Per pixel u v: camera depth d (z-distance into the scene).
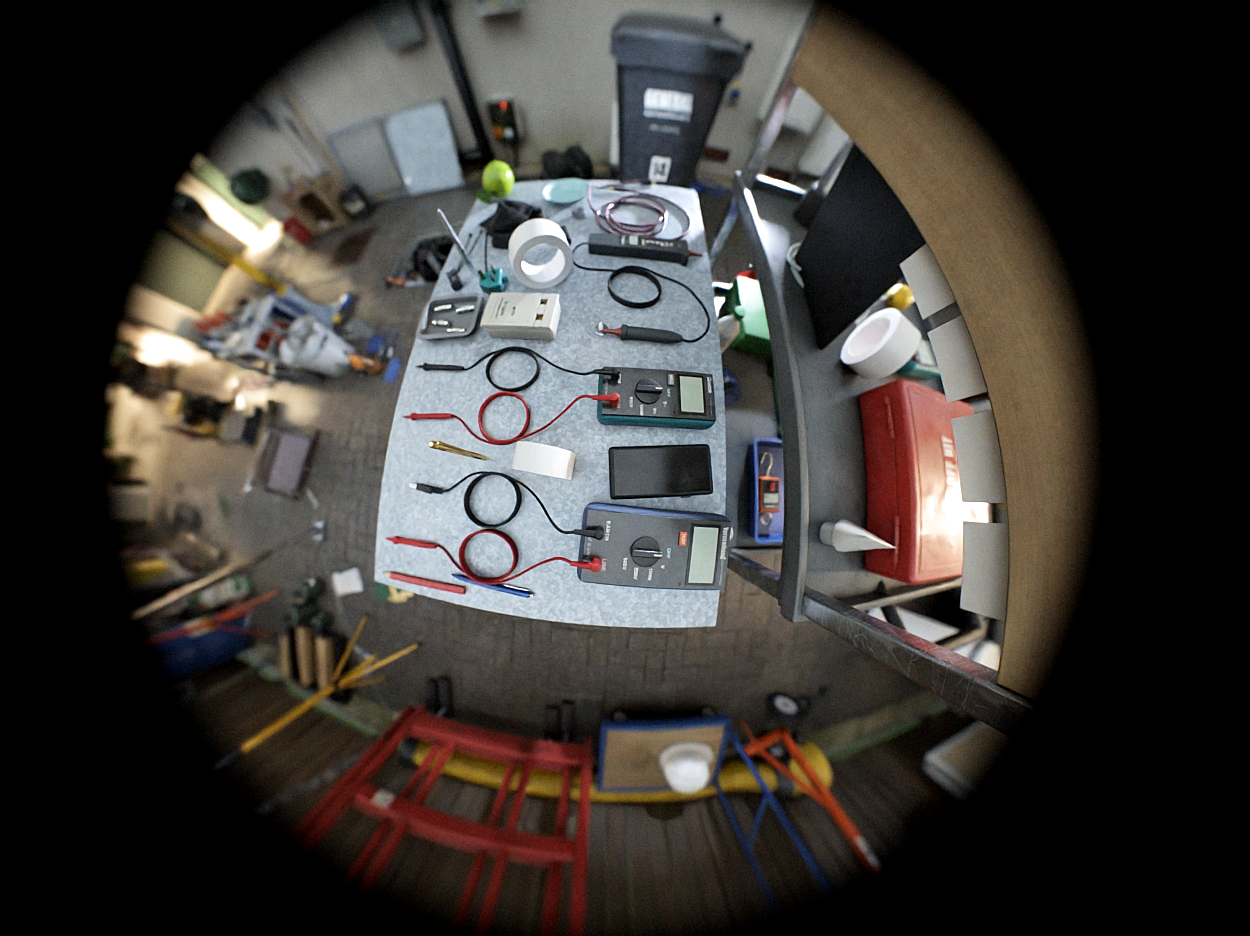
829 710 0.909
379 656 0.959
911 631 0.735
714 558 0.271
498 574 0.319
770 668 0.974
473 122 1.139
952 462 0.213
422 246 1.532
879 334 0.273
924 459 0.214
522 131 1.306
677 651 1.002
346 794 0.369
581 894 0.276
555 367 0.370
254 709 0.607
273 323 1.082
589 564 0.253
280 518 1.071
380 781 0.614
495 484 0.340
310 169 1.148
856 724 0.876
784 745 0.794
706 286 0.401
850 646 0.977
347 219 1.482
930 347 0.284
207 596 0.696
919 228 0.108
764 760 0.806
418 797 0.457
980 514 0.200
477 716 0.924
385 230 1.469
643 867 0.467
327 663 0.883
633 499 0.338
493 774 0.760
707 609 0.312
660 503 0.337
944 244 0.093
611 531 0.277
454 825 0.405
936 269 0.110
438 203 1.509
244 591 0.921
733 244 1.414
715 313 0.390
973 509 0.202
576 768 0.861
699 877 0.411
